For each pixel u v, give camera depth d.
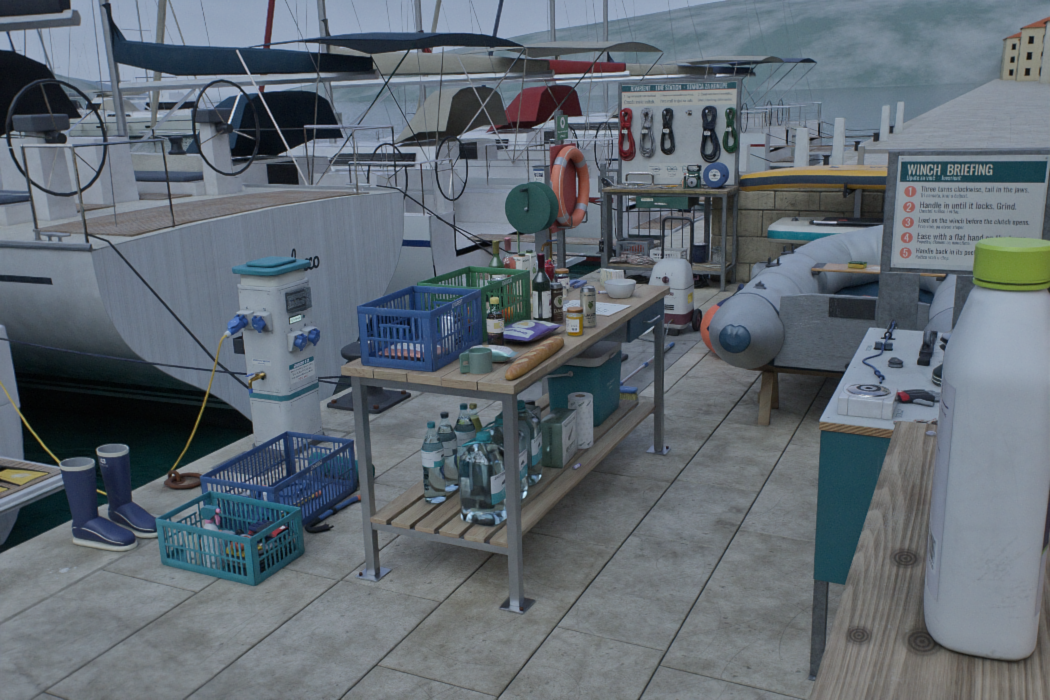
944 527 0.578
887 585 0.671
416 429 5.387
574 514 4.251
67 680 3.161
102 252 6.469
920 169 3.804
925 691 0.556
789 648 3.206
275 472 4.616
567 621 3.402
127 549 4.040
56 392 8.496
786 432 5.171
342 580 3.748
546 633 3.332
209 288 7.377
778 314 5.036
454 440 3.851
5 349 6.120
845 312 4.858
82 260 6.437
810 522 4.111
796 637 3.268
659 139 9.023
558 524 4.158
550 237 7.561
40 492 5.510
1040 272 0.547
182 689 3.088
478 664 3.165
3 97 10.526
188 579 3.787
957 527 0.569
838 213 8.578
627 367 6.438
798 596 3.525
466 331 3.777
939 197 3.800
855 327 4.860
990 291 0.560
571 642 3.274
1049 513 0.560
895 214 3.883
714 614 3.420
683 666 3.122
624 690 3.008
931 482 0.839
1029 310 0.546
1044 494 0.551
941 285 5.508
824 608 2.975
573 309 3.830
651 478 4.615
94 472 4.042
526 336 3.696
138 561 3.949
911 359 3.398
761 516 4.179
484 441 3.557
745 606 3.467
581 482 4.594
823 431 2.824
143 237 6.776
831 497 2.864
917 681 0.565
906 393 2.968
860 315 4.831
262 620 3.473
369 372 3.479
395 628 3.391
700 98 8.769
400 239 9.700
